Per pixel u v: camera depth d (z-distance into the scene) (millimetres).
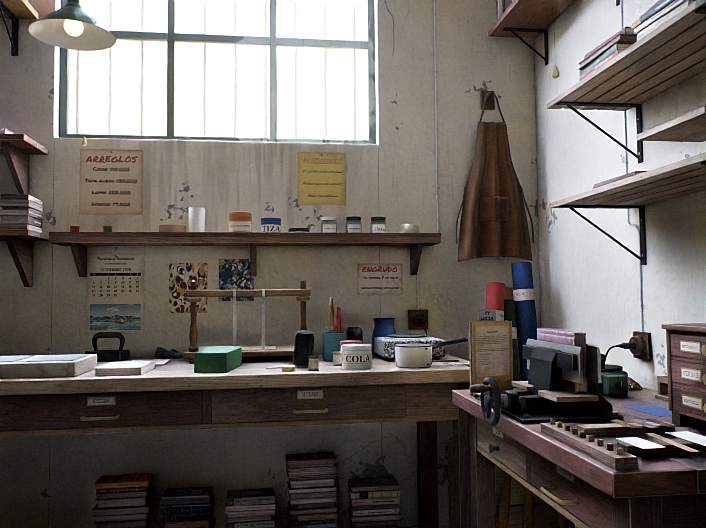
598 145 2370
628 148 2172
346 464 2733
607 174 2308
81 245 2558
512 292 2790
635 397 1883
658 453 1210
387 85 2841
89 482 2595
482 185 2823
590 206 2051
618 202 1998
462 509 2123
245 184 2738
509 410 1602
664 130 1583
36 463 2573
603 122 2334
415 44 2867
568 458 1260
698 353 1395
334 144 2796
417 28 2872
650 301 2049
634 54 1657
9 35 2582
